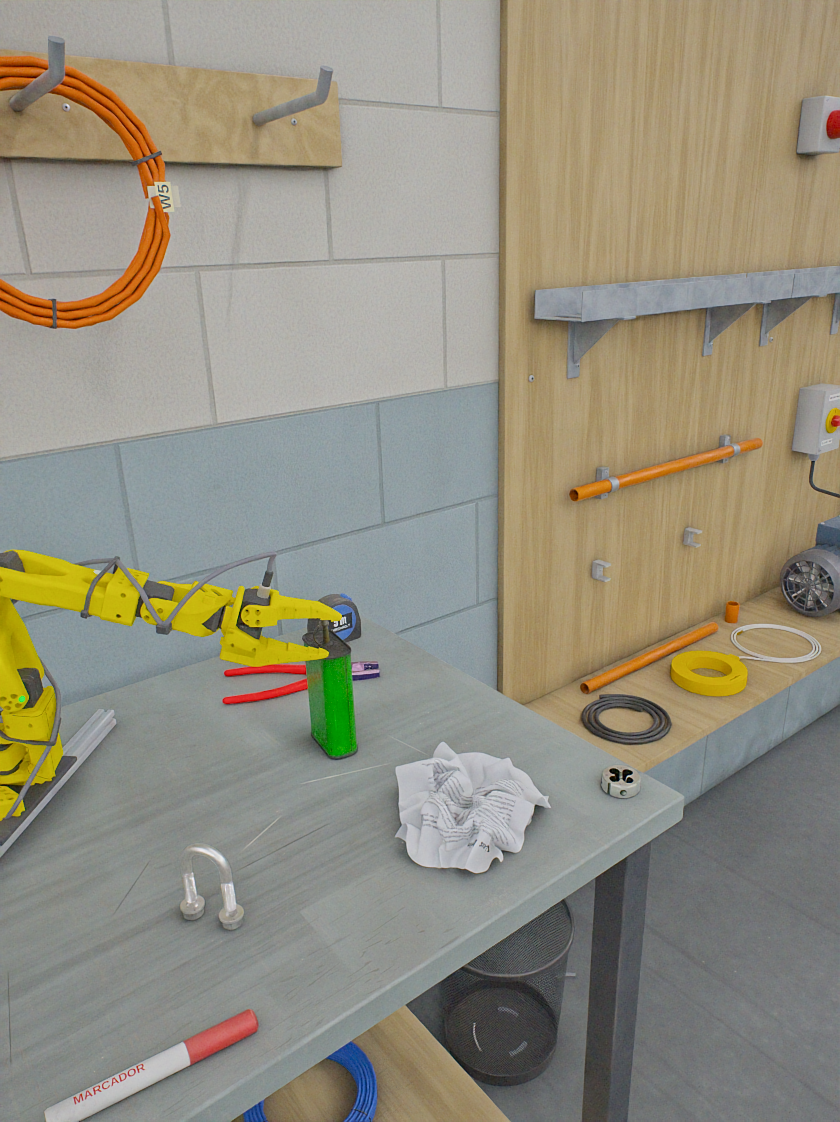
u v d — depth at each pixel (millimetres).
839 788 2286
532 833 791
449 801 787
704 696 1675
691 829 2147
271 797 855
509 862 755
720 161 1585
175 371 1073
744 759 2378
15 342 951
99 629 1104
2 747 796
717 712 1618
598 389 1549
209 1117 555
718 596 2012
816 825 2147
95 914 711
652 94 1429
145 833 808
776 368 1897
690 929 1838
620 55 1362
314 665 896
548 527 1568
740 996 1674
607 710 1636
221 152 1014
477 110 1244
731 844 2090
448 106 1212
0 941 686
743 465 1923
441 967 666
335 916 701
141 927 696
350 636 1181
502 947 1675
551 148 1327
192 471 1124
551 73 1287
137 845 792
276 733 967
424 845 754
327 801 846
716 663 1770
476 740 941
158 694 1059
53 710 810
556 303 1402
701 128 1528
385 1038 1337
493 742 936
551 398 1480
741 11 1508
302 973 647
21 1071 576
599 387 1549
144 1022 610
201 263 1056
